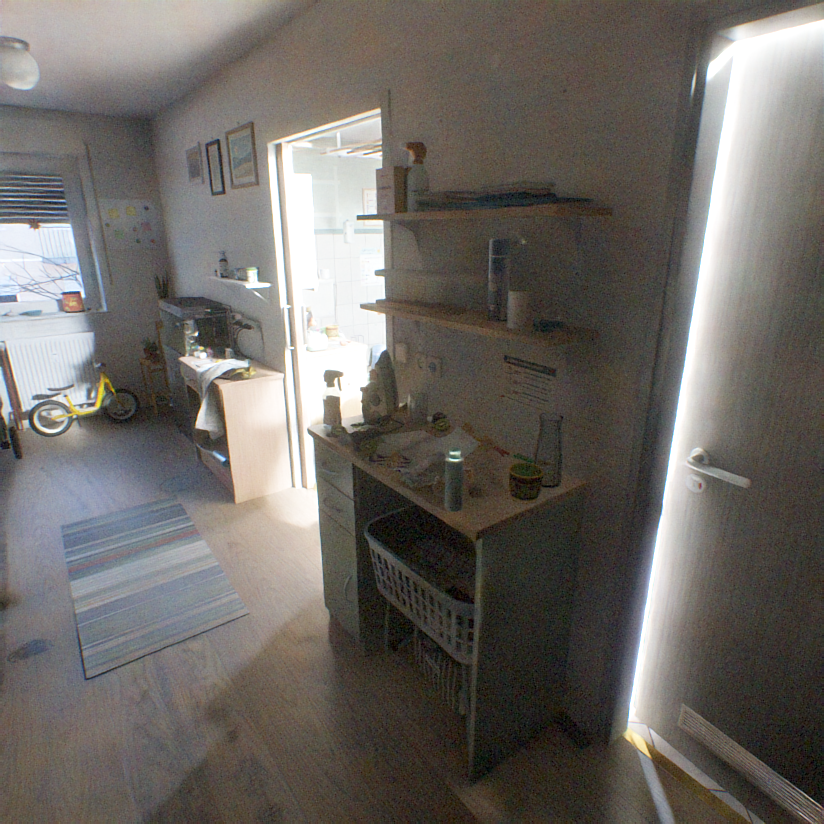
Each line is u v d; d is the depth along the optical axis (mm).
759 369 1293
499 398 1810
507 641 1525
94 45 2698
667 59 1179
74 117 4228
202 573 2601
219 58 2920
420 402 2182
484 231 1715
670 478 1577
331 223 5749
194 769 1663
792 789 1413
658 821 1507
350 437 1847
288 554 2755
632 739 1745
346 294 6073
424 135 1851
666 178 1231
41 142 4137
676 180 1204
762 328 1271
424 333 2070
